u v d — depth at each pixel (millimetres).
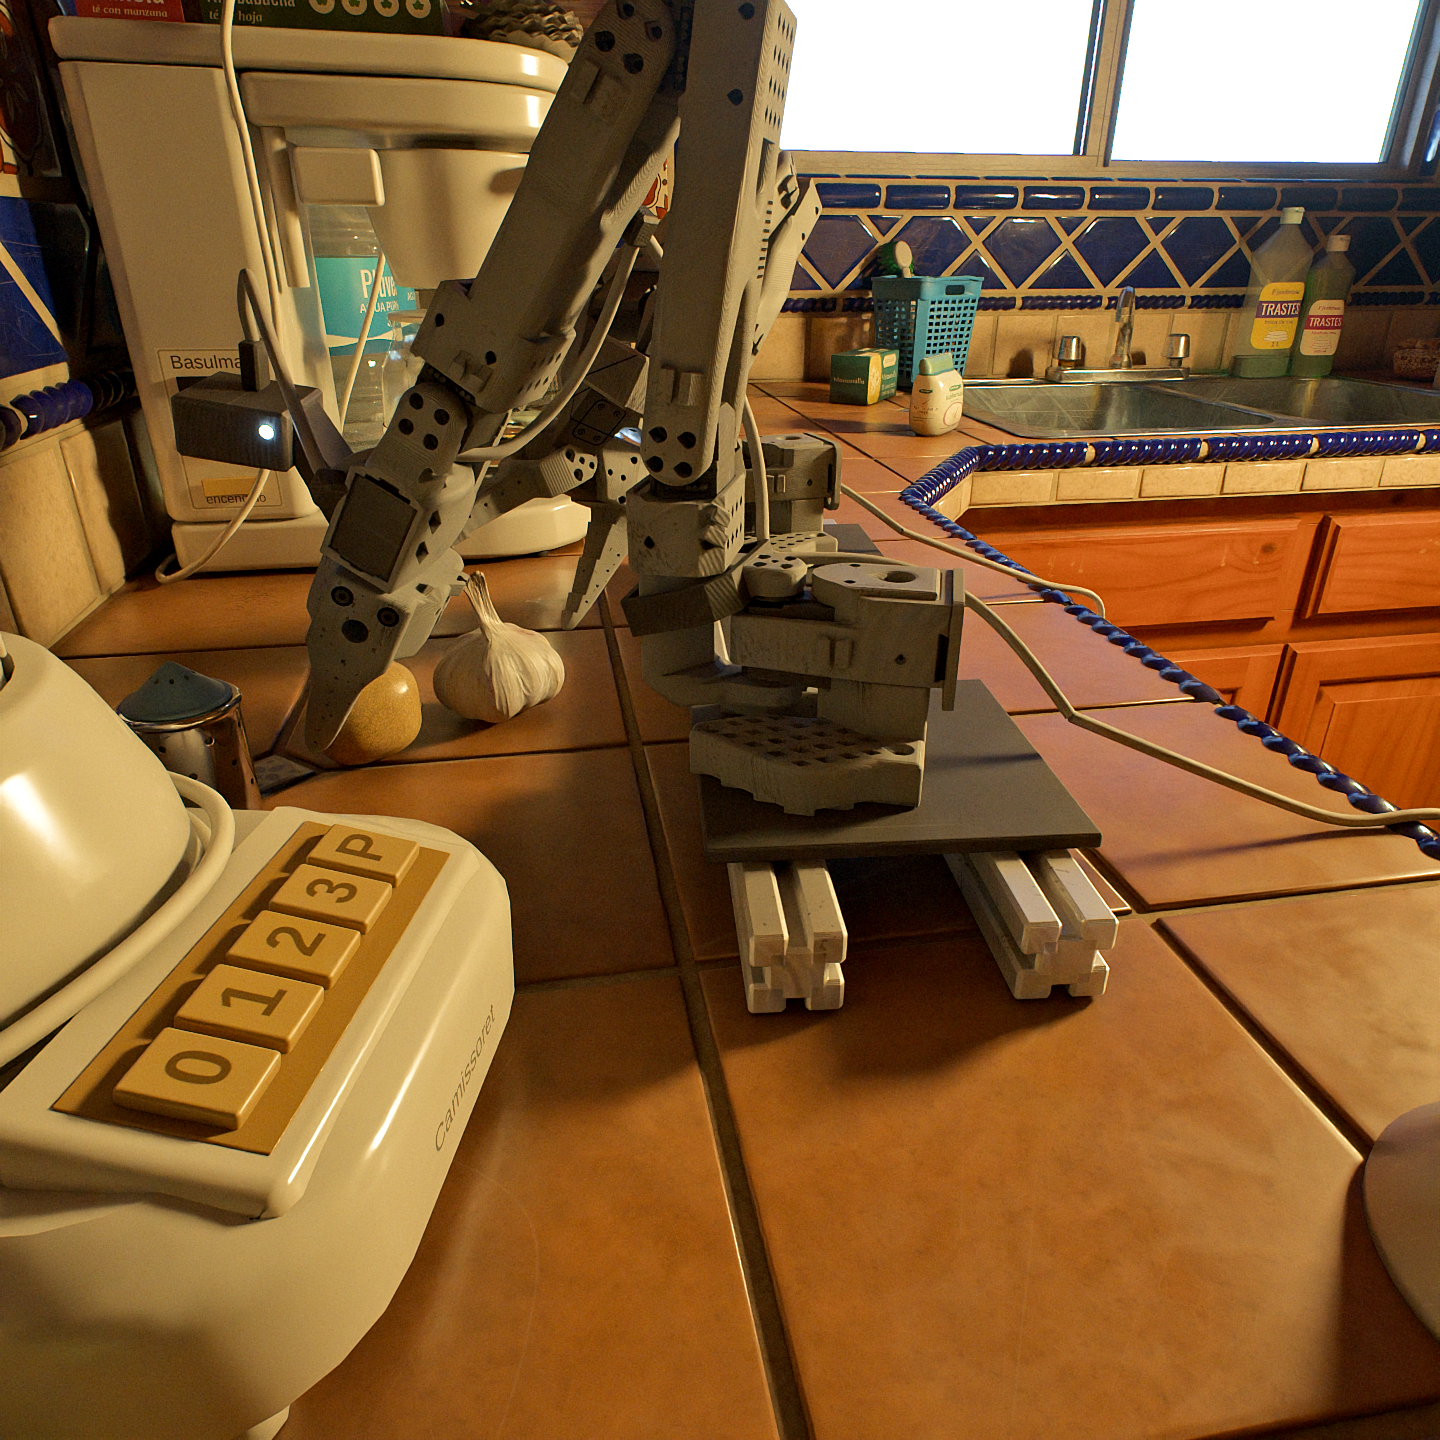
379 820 298
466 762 470
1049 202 1710
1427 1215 238
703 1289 235
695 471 336
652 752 480
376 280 831
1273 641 1432
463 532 477
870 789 358
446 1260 242
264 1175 184
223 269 643
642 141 341
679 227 309
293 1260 181
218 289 646
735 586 362
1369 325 1919
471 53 625
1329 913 368
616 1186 260
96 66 589
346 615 381
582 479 493
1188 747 488
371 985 229
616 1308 231
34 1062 194
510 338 335
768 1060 299
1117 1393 214
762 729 377
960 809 359
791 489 621
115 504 700
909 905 370
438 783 452
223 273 643
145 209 622
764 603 376
